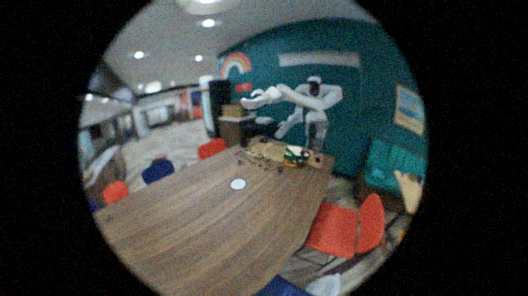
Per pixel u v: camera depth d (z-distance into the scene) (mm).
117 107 2405
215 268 211
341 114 1448
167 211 409
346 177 1646
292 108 2070
